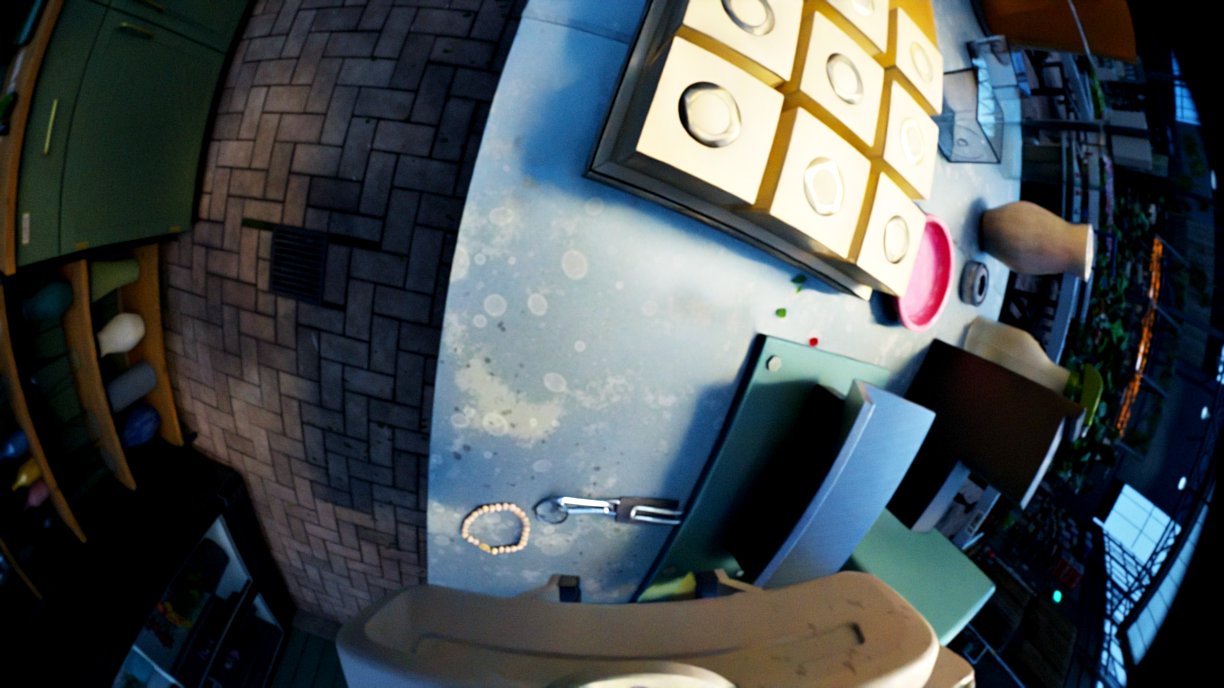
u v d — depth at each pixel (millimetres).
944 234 256
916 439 219
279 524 1264
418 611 100
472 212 222
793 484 284
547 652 84
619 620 103
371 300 1070
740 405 284
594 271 245
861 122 166
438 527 290
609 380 270
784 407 292
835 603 85
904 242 195
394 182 978
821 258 231
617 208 235
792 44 147
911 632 52
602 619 104
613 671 61
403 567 1424
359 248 1016
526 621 103
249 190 872
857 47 150
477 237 227
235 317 983
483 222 225
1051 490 3930
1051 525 2837
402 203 1002
